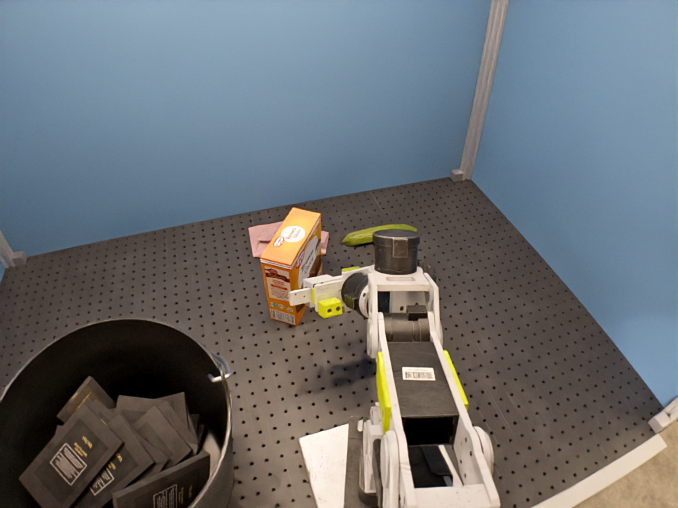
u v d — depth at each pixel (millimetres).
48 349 535
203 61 837
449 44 984
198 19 777
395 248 518
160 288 921
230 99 911
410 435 361
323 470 627
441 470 386
